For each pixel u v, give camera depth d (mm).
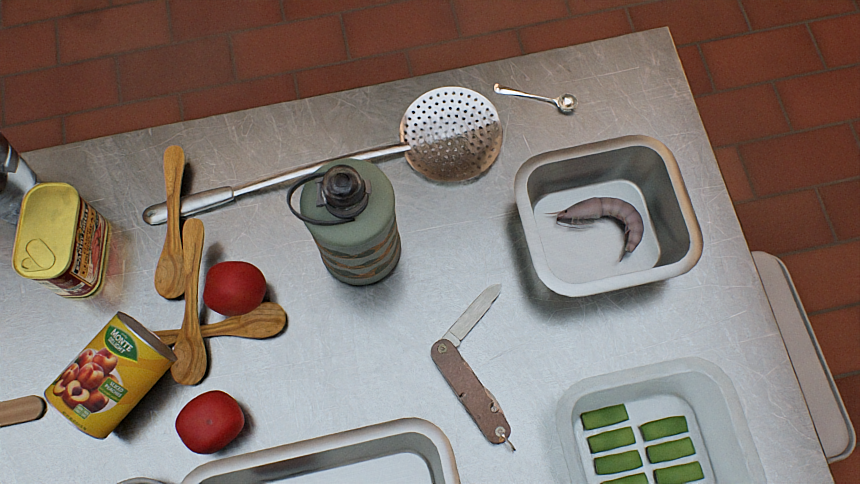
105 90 1923
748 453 799
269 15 1986
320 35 1965
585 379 825
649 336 839
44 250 794
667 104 928
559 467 797
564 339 839
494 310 850
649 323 844
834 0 1978
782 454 799
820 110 1879
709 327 842
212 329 840
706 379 824
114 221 890
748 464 796
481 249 873
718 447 802
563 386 823
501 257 870
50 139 1882
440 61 1937
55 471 803
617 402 817
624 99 931
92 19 1989
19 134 1887
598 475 794
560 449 803
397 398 821
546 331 842
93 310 857
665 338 838
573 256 868
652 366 829
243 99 1910
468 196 894
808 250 1767
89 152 918
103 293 863
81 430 753
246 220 888
